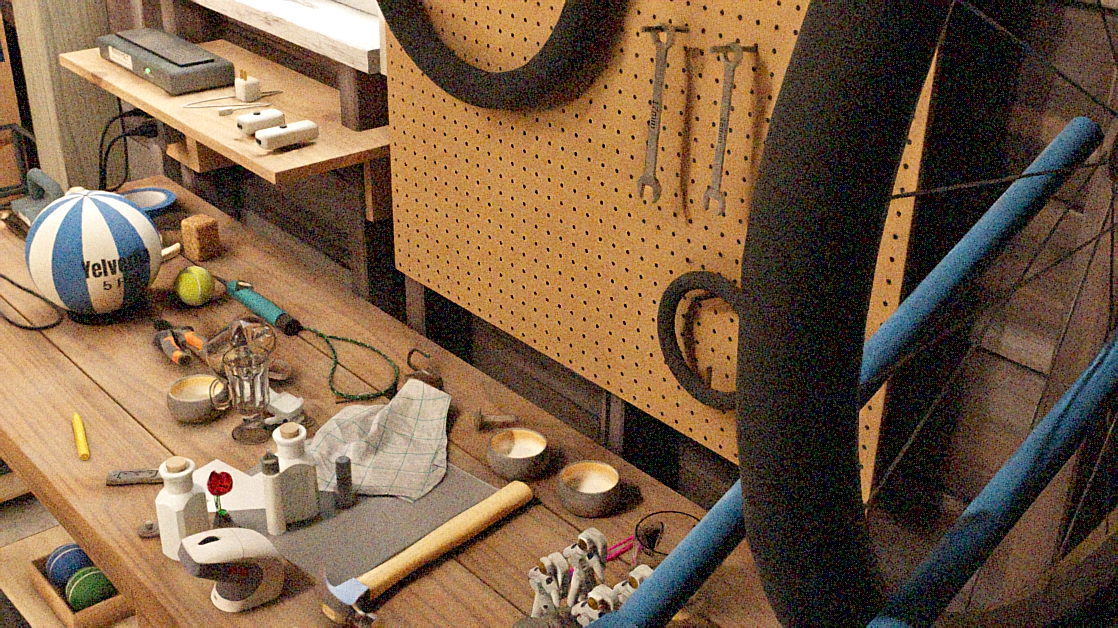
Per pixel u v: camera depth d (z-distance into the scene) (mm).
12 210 2430
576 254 1726
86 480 1725
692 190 1525
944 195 1402
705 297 1487
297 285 2258
